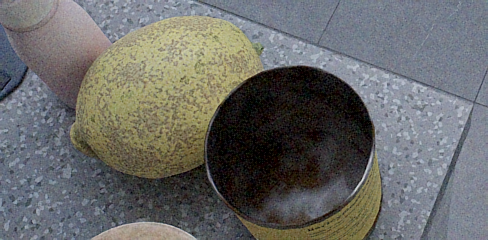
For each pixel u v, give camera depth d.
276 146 0.430
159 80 0.371
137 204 0.416
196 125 0.376
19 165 0.423
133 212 0.414
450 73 1.450
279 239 0.355
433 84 1.439
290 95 0.386
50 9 0.366
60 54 0.382
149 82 0.370
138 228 0.309
